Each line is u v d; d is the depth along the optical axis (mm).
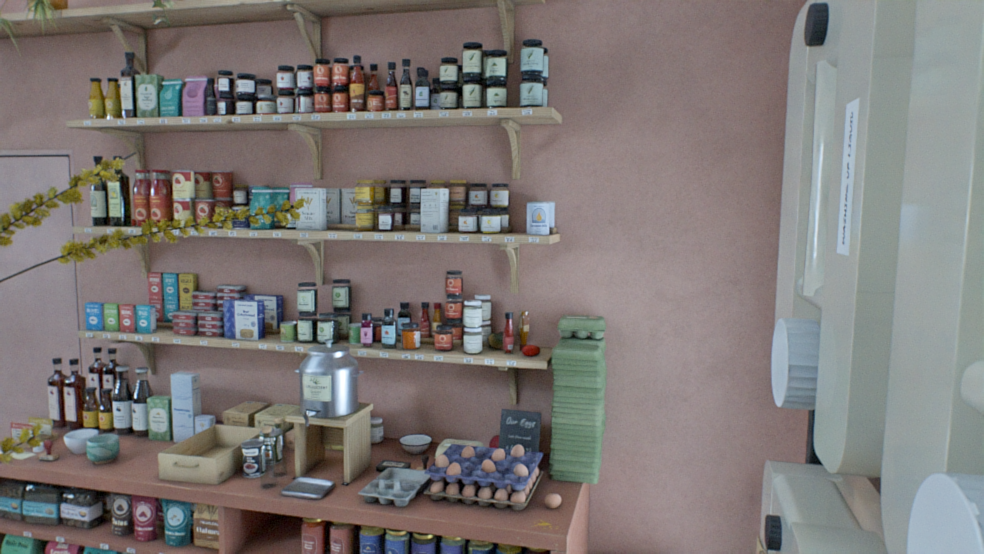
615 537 2407
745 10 2124
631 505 2380
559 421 2164
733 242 2205
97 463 2293
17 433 2466
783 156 2141
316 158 2498
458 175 2408
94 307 2616
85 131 2774
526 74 2153
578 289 2346
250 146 2597
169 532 2212
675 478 2332
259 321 2468
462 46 2355
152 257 2759
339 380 2120
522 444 2294
